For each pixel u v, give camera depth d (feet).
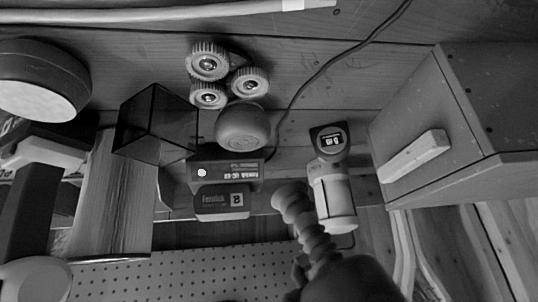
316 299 0.308
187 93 1.111
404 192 1.238
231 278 1.989
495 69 0.928
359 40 0.943
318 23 0.844
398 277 2.173
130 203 1.171
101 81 0.987
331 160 1.455
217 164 1.516
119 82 1.003
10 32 0.756
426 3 0.812
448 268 2.590
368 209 2.743
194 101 1.031
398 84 1.201
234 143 1.223
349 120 1.484
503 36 0.978
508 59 0.957
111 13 0.707
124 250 1.079
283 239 2.479
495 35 0.970
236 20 0.803
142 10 0.714
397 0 0.792
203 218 1.593
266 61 0.982
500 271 2.362
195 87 0.972
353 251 2.526
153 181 1.317
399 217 2.198
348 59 1.015
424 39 0.954
